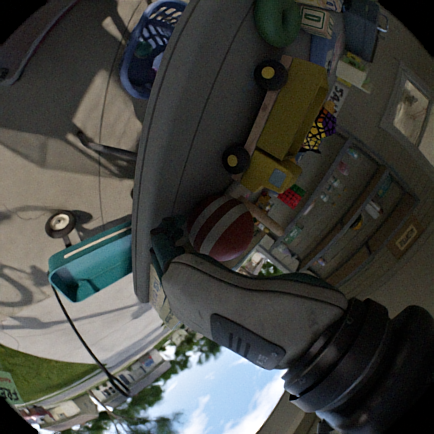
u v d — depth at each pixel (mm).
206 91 110
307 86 105
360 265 1135
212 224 179
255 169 185
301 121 127
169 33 421
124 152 490
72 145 526
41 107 296
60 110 377
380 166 1000
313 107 151
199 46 73
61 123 418
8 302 439
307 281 63
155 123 115
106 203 901
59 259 511
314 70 92
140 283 272
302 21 75
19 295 538
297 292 58
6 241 394
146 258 220
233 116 156
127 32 310
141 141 134
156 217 177
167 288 91
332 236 1423
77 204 730
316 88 101
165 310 279
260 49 101
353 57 665
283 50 117
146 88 568
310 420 472
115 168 805
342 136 1175
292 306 55
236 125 171
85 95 421
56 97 324
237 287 73
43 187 505
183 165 155
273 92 132
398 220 867
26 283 586
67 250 561
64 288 610
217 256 191
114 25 244
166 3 192
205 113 127
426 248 680
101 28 221
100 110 525
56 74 251
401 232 801
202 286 77
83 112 469
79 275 723
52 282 472
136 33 251
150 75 534
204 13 52
